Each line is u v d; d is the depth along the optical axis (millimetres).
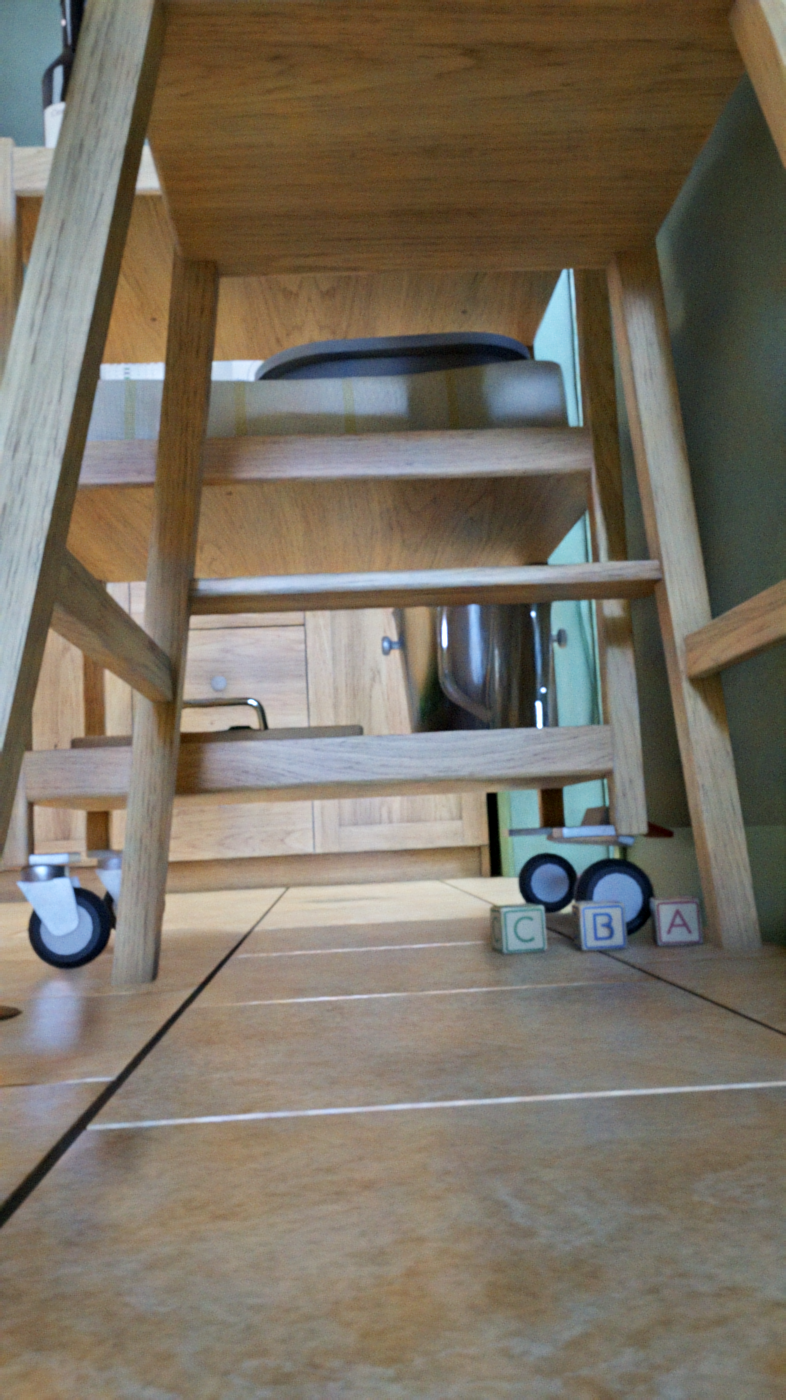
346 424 1151
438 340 1197
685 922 1020
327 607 989
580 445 1133
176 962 1093
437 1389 237
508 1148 407
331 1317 274
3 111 3176
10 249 1125
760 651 806
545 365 1197
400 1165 394
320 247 874
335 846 2561
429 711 1338
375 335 1490
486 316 1452
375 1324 269
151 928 942
